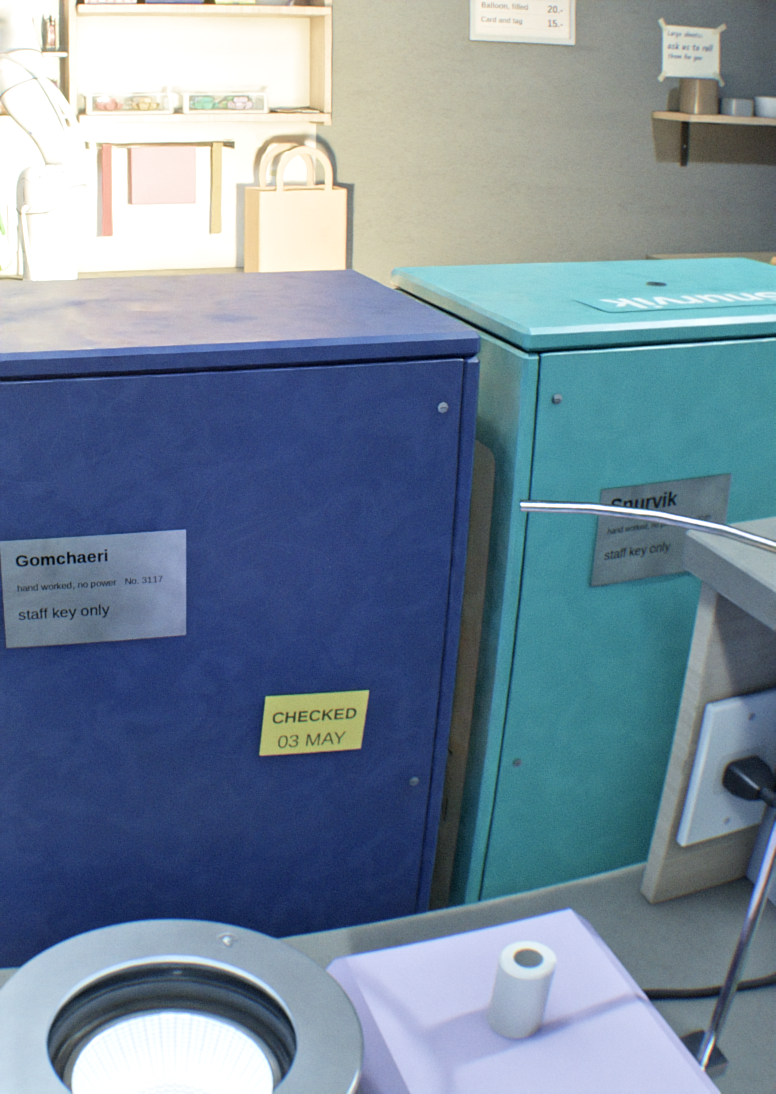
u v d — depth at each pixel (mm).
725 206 3333
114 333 702
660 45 3193
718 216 3334
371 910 777
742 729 663
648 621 771
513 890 800
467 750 799
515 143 3165
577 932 506
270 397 684
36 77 1968
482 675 776
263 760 733
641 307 770
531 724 768
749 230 3366
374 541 715
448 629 739
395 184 3123
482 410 775
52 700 697
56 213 1945
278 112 2867
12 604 679
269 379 682
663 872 688
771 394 754
